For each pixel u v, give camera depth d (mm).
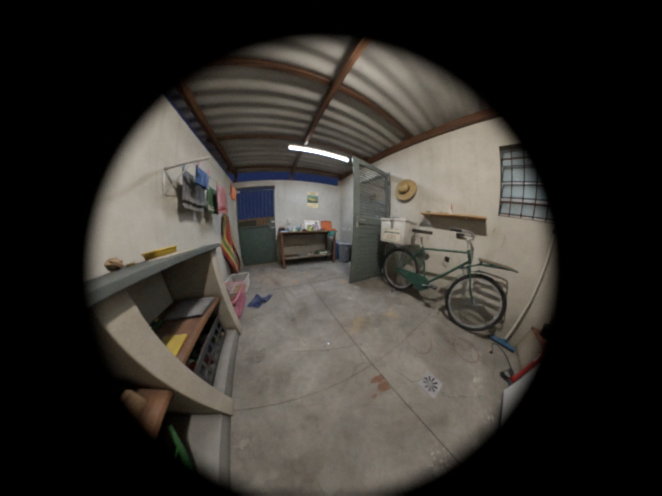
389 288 1715
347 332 974
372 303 1377
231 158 1388
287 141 1309
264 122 803
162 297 415
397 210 1640
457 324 745
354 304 1381
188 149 440
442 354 547
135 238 217
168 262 220
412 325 936
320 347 830
